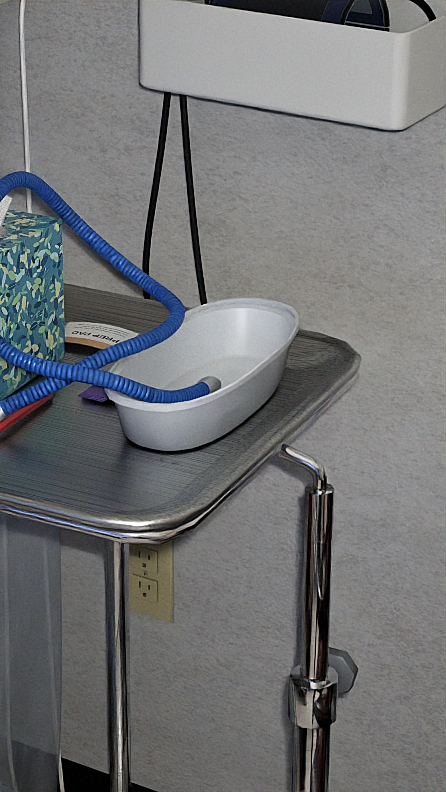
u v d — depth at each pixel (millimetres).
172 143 2141
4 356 1629
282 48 1860
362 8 1923
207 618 2349
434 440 2106
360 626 2241
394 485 2151
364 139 2023
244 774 2406
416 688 2232
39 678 2523
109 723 2276
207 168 2130
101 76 2157
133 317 1884
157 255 2203
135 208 2195
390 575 2195
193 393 1687
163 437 1630
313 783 1746
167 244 2191
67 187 2232
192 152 2132
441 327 2054
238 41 1881
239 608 2319
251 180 2108
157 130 2145
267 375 1706
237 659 2348
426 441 2112
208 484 1560
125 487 1587
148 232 2150
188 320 1776
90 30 2143
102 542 2390
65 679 2501
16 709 2563
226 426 1665
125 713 2265
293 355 1815
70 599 2449
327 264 2097
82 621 2452
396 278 2061
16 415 1683
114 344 1679
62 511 1515
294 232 2103
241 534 2280
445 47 1873
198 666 2382
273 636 2309
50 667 2416
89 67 2161
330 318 2118
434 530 2146
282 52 1861
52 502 1523
